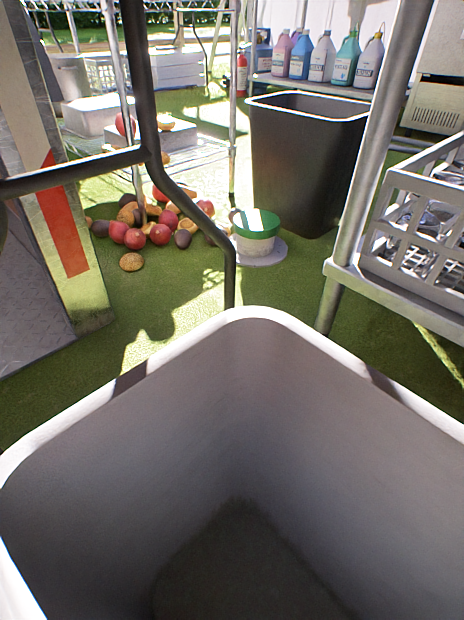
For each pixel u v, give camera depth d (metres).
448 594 0.280
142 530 0.364
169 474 0.350
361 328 0.825
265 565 0.470
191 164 1.702
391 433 0.256
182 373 0.286
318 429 0.321
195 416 0.333
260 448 0.422
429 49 1.753
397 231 0.553
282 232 1.181
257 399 0.373
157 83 3.162
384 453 0.269
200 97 3.019
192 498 0.419
